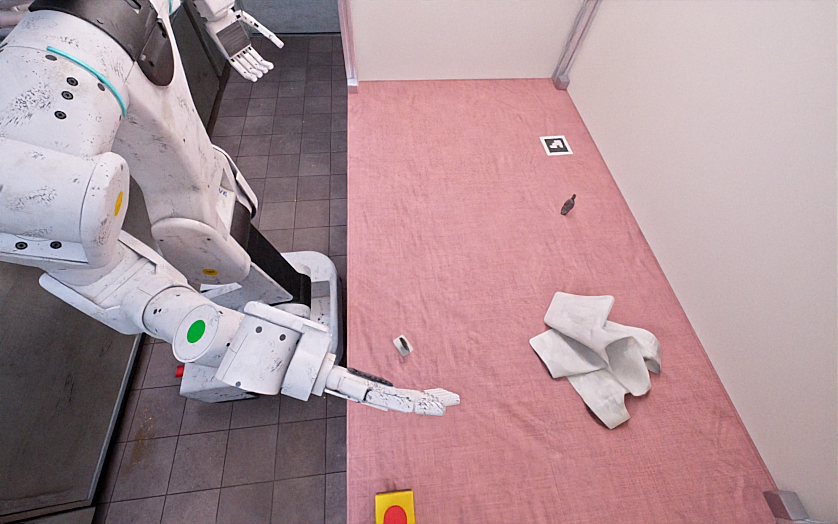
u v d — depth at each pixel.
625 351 0.732
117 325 0.513
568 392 0.739
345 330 1.610
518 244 0.932
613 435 0.700
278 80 2.574
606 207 1.014
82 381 1.165
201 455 1.330
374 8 1.072
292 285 1.059
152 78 0.428
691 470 0.674
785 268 0.630
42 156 0.310
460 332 0.797
